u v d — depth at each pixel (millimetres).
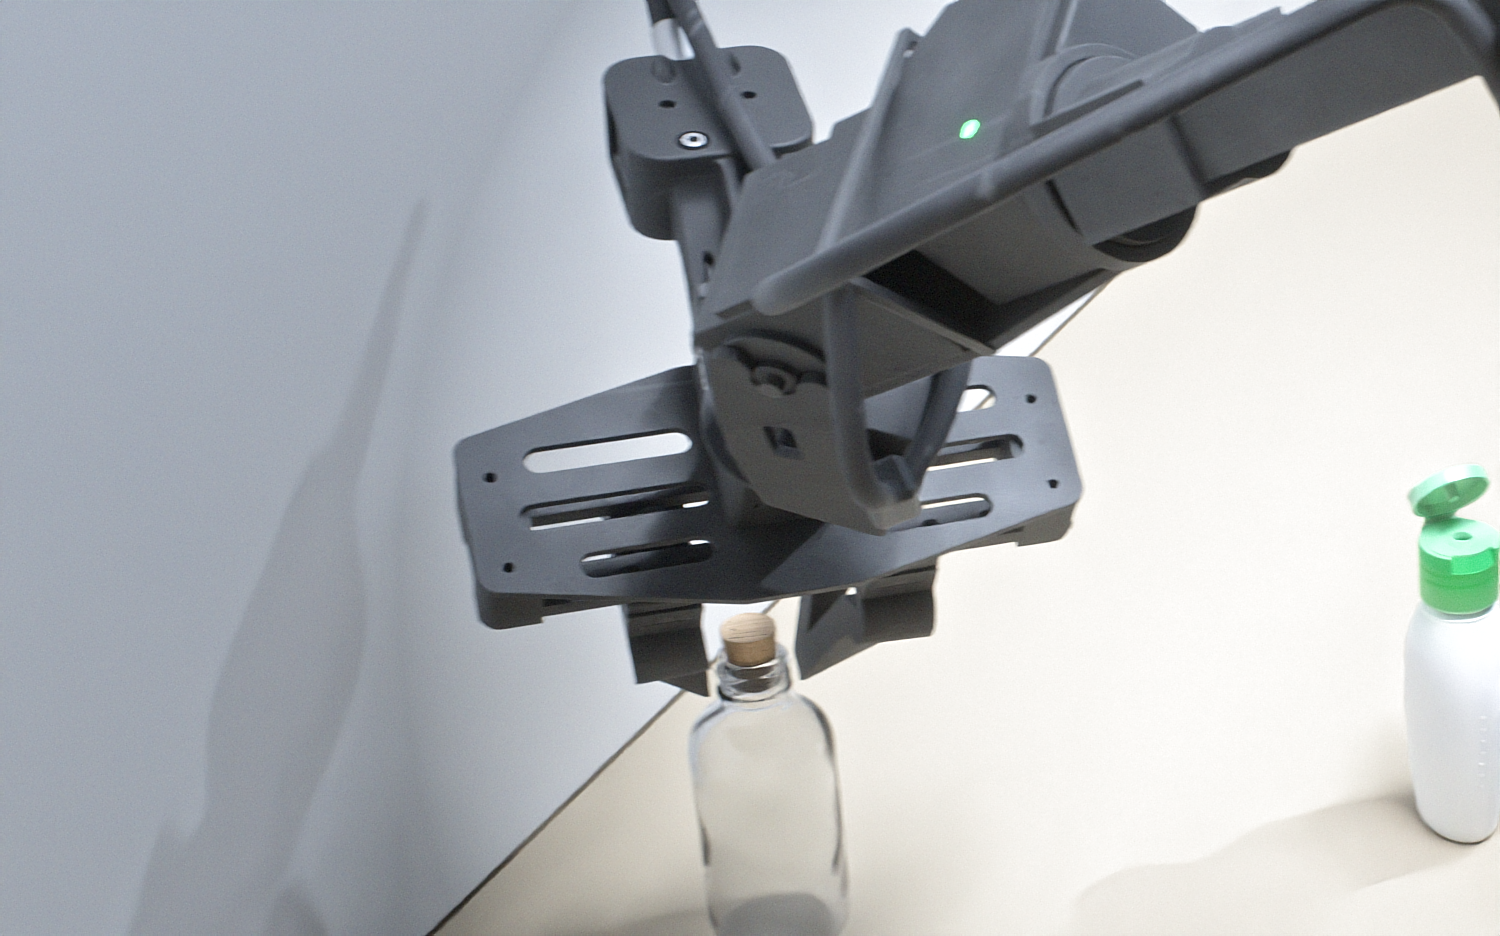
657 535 848
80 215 791
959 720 1080
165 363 829
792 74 880
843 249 592
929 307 737
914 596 900
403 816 960
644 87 869
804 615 950
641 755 1062
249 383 860
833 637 925
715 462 857
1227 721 1082
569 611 855
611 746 1058
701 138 854
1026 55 707
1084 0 713
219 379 849
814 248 731
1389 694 1096
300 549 893
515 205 954
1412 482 1212
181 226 825
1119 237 696
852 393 723
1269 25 594
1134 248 701
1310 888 1007
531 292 970
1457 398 1265
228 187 838
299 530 891
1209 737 1074
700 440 861
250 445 865
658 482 853
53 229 784
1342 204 1406
